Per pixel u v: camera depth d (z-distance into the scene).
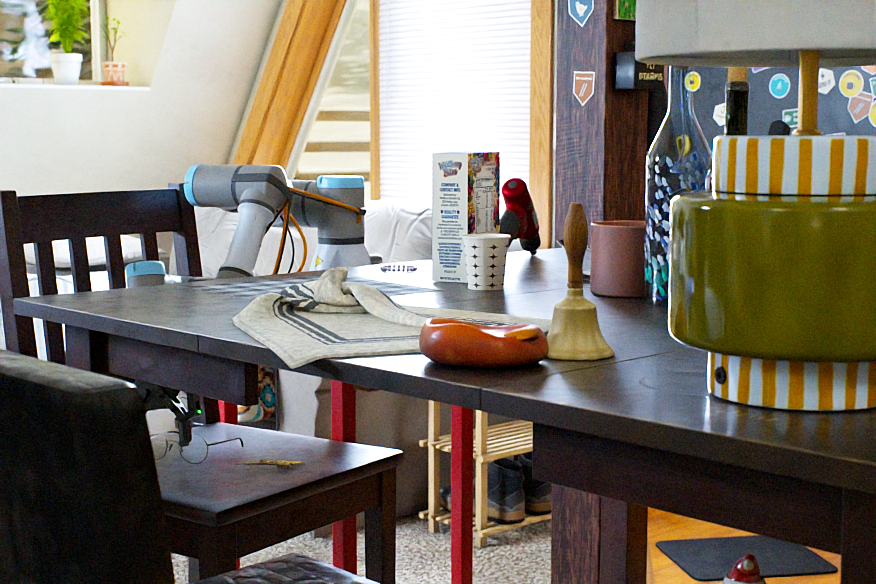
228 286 2.015
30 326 2.107
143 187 5.569
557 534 2.957
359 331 1.544
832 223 1.066
